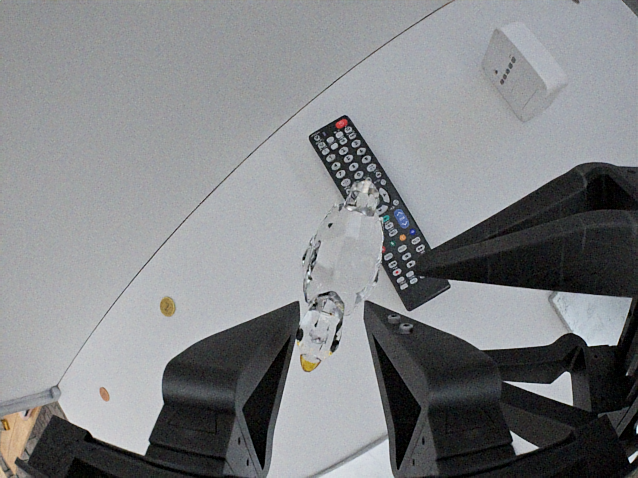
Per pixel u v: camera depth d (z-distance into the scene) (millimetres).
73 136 167
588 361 92
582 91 280
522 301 288
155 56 170
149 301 376
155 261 378
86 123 169
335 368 323
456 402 64
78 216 227
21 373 294
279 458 327
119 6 118
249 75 252
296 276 339
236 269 353
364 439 310
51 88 125
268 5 194
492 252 76
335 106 344
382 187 306
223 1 167
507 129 302
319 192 340
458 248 92
